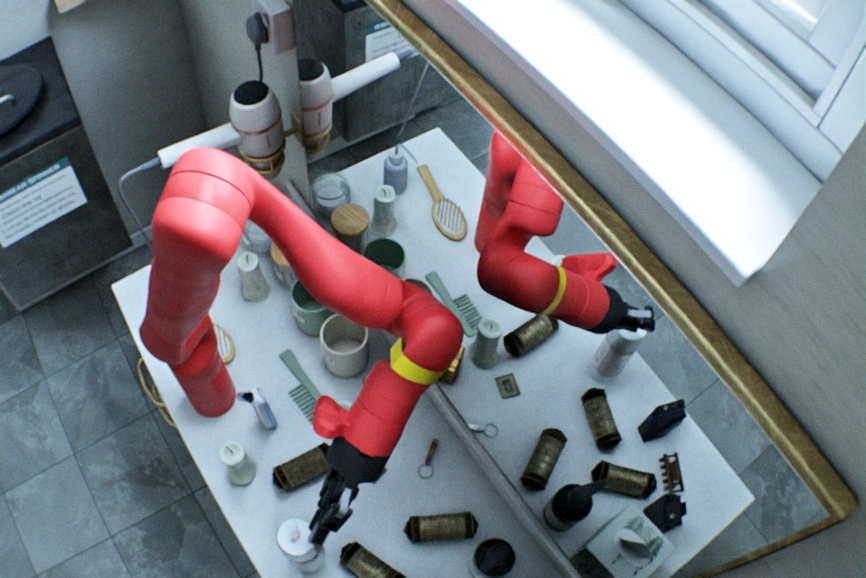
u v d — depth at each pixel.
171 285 0.740
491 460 1.205
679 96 0.562
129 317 1.346
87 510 1.838
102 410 2.012
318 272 0.740
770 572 0.617
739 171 0.522
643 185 0.521
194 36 1.717
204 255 0.643
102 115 1.827
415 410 1.297
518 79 0.625
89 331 2.150
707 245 0.489
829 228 0.400
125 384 2.067
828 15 0.457
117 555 1.780
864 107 0.454
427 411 1.297
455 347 0.829
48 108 1.363
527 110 0.638
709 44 0.566
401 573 1.106
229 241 0.648
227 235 0.643
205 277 0.702
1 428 1.932
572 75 0.561
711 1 0.556
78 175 1.480
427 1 0.687
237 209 0.655
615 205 0.594
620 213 0.593
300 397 1.291
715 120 0.551
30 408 1.983
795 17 0.505
